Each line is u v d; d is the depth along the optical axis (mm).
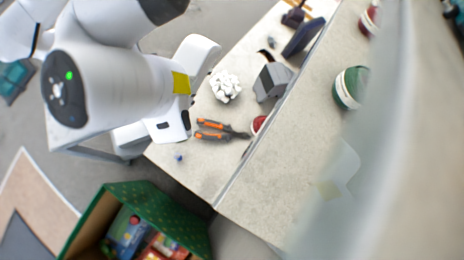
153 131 274
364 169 57
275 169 272
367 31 379
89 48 126
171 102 240
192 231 921
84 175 1233
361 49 379
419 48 61
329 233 53
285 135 287
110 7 135
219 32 1749
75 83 114
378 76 81
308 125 299
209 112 647
